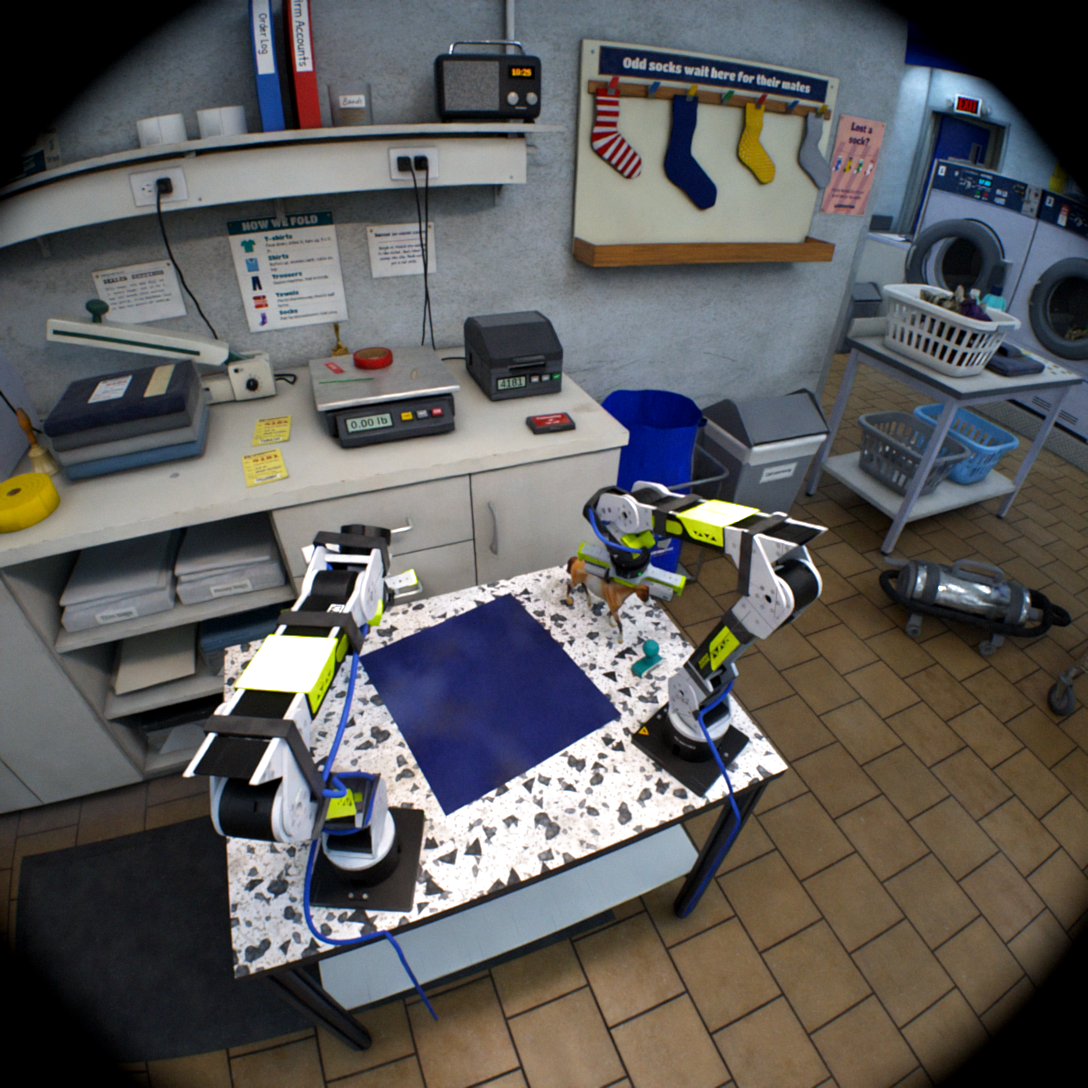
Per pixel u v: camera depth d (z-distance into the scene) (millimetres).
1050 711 1811
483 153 1282
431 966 1062
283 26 1118
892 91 1758
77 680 1242
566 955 1278
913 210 5561
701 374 2236
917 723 1790
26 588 1104
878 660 2005
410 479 1229
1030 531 2672
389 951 1080
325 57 1229
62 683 1206
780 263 2053
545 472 1364
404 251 1582
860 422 2551
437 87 1245
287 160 1147
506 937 1110
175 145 1020
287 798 442
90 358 1429
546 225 1684
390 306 1666
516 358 1427
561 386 1529
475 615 1156
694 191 1741
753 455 2113
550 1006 1193
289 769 445
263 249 1444
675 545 2081
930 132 5033
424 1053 1111
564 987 1224
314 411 1428
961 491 2559
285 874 755
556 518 1465
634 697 1008
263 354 1483
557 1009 1188
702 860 1158
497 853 792
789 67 1610
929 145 5126
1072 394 3197
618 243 1777
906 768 1662
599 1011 1185
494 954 1084
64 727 1278
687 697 840
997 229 3351
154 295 1403
